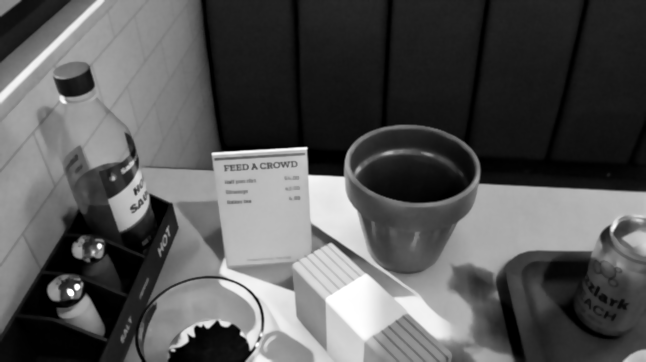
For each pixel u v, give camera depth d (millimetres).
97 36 712
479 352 556
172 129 1003
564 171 1351
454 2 1039
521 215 708
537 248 663
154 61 904
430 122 1186
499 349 558
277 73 1156
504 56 1086
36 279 548
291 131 1238
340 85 1157
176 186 765
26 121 573
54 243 638
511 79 1110
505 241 673
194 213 723
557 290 610
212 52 1150
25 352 531
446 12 1051
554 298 602
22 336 526
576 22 1037
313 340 571
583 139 1172
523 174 1238
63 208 654
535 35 1057
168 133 985
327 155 1395
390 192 680
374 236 605
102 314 589
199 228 701
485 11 1061
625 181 1211
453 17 1055
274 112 1211
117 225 594
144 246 631
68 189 663
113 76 764
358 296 503
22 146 569
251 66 1154
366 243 645
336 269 530
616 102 1112
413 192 679
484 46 1085
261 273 642
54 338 529
